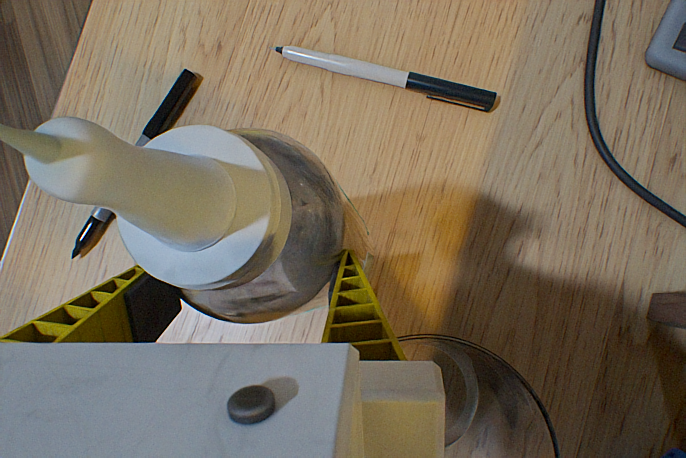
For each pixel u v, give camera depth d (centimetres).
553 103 31.2
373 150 32.2
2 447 6.0
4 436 6.2
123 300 14.9
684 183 29.9
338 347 7.7
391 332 11.7
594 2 31.6
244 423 6.2
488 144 31.4
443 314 30.7
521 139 31.2
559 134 31.0
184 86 33.2
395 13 33.0
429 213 31.4
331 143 32.6
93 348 8.0
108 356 7.8
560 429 29.3
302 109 33.1
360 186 32.1
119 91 34.7
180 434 6.1
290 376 7.1
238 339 32.0
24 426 6.3
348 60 31.9
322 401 6.5
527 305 30.2
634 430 28.8
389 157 32.1
